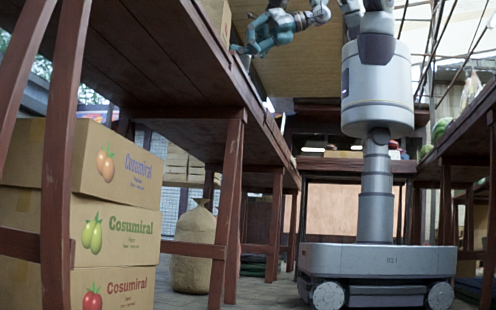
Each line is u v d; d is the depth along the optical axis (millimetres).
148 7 985
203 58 1281
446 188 2315
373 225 1797
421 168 2936
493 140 1521
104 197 1006
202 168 4872
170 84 1525
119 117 1824
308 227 5720
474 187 3333
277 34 1569
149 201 1290
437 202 6361
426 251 1585
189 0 1014
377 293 1556
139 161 1208
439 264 1573
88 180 929
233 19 3918
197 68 1363
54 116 610
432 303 1551
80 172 902
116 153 1064
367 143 1943
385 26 1819
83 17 618
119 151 1080
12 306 874
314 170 3174
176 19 1043
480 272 4086
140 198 1222
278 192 2917
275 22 1560
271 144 2353
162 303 1568
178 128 2153
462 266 2515
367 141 1945
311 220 5732
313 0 1588
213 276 1523
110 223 1058
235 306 1675
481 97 1568
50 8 533
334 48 4416
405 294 1554
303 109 6410
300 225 3107
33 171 925
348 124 1897
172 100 1715
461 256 2156
